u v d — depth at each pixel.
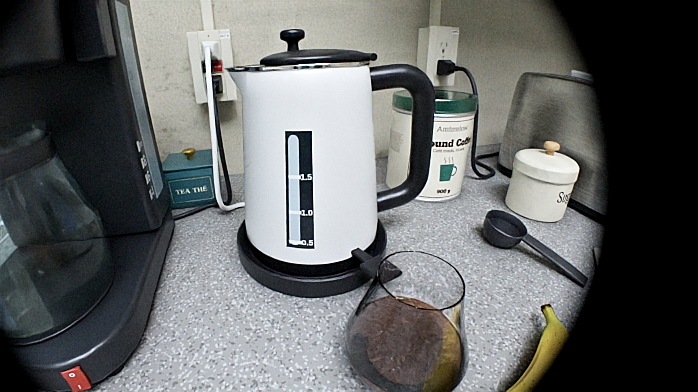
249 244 0.317
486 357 0.199
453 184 0.421
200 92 0.475
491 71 0.601
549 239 0.321
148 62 0.476
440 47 0.518
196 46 0.446
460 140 0.393
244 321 0.253
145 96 0.325
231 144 0.560
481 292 0.261
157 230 0.329
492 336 0.215
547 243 0.314
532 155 0.361
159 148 0.537
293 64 0.225
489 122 0.652
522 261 0.292
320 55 0.217
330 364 0.210
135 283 0.247
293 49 0.262
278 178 0.253
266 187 0.264
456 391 0.179
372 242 0.298
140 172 0.294
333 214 0.256
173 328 0.247
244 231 0.354
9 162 0.162
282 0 0.477
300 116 0.230
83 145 0.270
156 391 0.193
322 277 0.280
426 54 0.527
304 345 0.227
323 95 0.225
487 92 0.620
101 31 0.218
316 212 0.254
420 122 0.286
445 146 0.394
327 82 0.223
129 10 0.285
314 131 0.232
